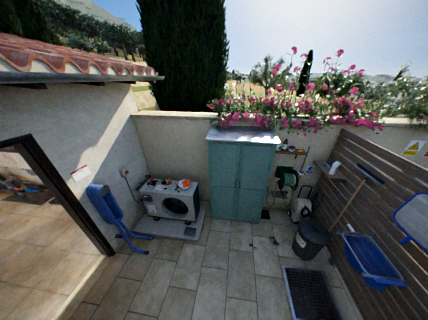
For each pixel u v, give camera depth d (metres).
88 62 1.311
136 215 2.814
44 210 3.110
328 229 2.289
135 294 1.905
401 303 1.274
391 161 1.435
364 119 1.905
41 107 1.353
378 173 1.557
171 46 6.100
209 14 5.637
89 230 1.940
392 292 1.349
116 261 2.247
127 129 2.431
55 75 1.002
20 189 3.696
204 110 7.459
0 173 3.555
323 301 1.849
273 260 2.261
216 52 6.276
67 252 2.361
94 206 1.942
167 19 5.790
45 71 1.036
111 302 1.836
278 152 2.287
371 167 1.641
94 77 1.273
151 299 1.861
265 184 2.278
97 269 2.149
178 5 5.623
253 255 2.327
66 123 1.560
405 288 1.253
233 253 2.352
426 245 1.102
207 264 2.212
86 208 1.837
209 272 2.122
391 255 1.378
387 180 1.461
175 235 2.516
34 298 1.867
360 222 1.732
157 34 6.074
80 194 1.753
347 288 1.962
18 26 15.159
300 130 2.247
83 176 1.770
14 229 2.720
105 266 2.183
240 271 2.132
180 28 5.940
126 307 1.796
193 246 2.449
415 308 1.178
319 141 2.294
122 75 1.565
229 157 2.121
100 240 2.073
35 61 0.982
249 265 2.201
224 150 2.075
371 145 1.660
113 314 1.743
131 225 2.692
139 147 2.764
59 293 1.913
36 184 3.908
